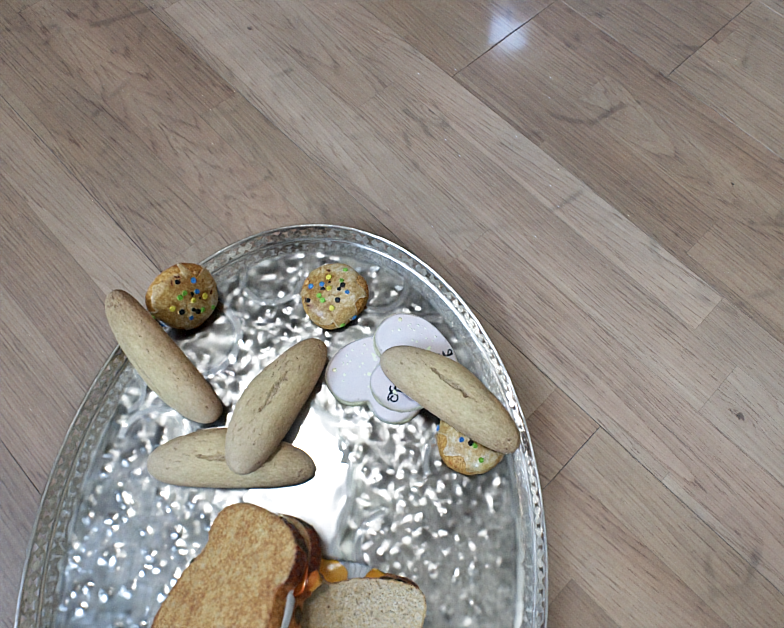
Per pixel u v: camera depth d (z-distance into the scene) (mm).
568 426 476
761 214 563
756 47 646
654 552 442
